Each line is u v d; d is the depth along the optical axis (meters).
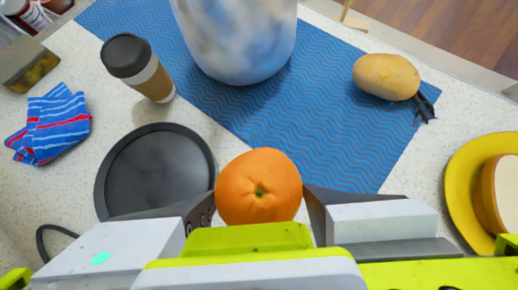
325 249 0.054
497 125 0.323
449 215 0.291
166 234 0.082
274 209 0.125
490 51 1.380
